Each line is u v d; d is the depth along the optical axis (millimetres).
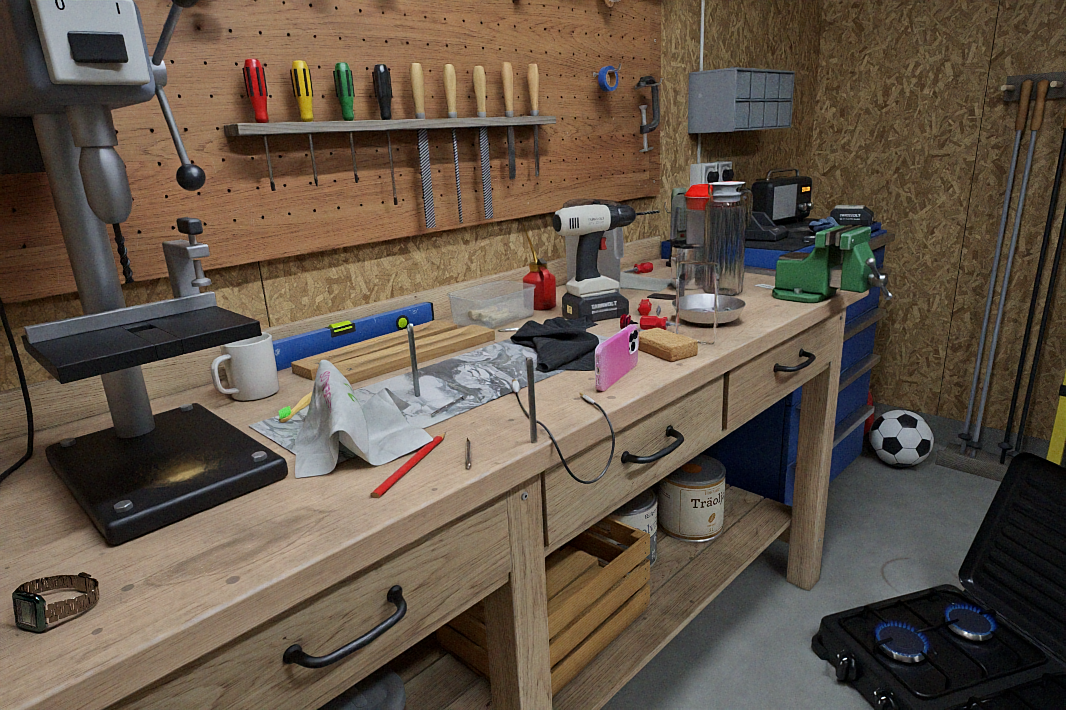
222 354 1065
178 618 583
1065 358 2357
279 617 679
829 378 1710
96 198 697
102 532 700
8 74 661
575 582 1481
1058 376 2385
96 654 546
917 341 2685
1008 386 2502
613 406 984
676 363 1151
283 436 936
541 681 1040
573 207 1369
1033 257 2348
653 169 1972
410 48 1322
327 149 1237
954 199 2470
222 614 597
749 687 1597
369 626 766
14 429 982
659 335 1214
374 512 735
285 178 1191
